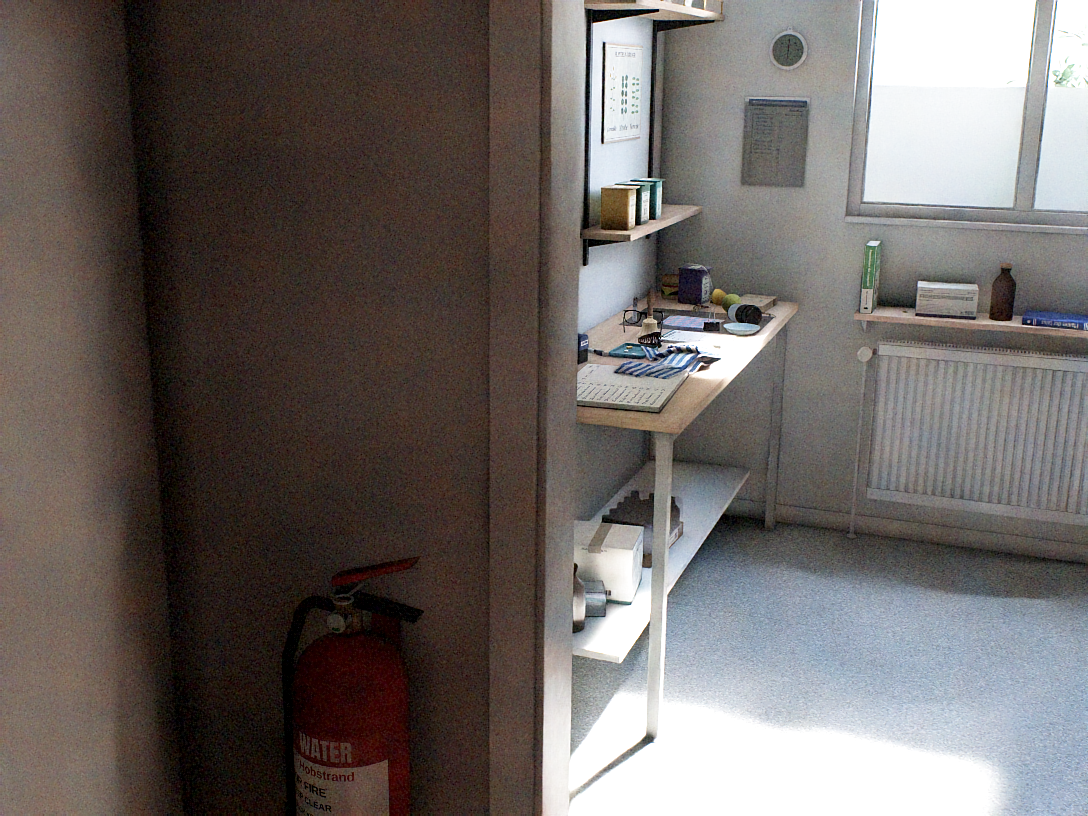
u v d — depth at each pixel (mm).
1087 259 4147
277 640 1657
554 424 1455
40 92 784
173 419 1631
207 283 1559
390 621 1578
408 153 1415
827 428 4608
